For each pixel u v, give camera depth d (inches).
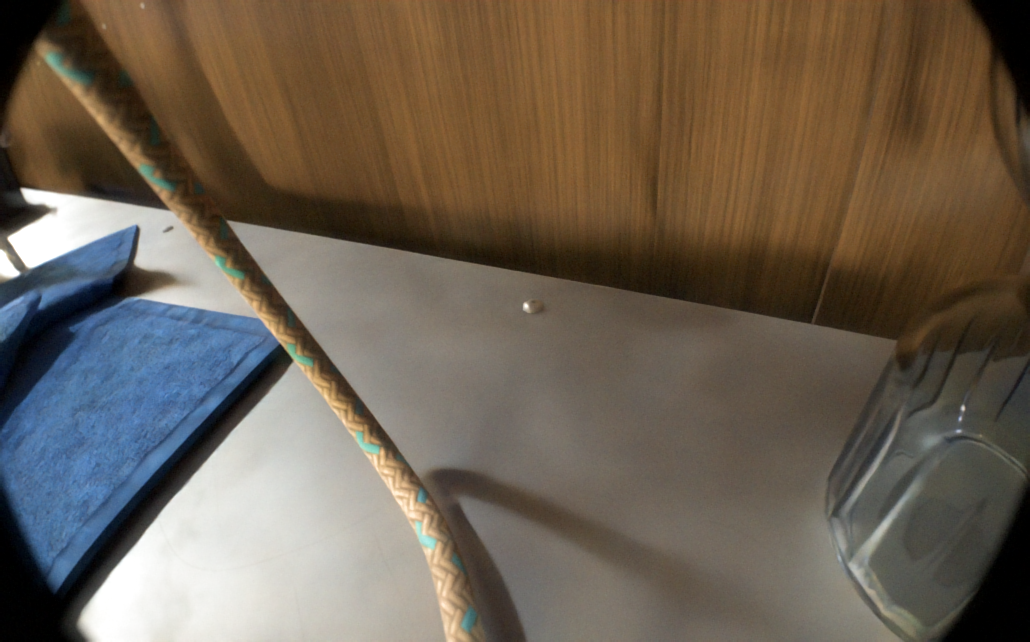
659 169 10.43
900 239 8.93
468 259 15.11
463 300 8.89
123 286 11.16
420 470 5.97
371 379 7.43
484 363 7.43
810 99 8.49
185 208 3.92
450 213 14.27
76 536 5.18
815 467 5.30
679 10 8.45
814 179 9.31
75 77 2.26
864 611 3.96
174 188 3.67
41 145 27.90
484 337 7.95
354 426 5.65
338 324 8.73
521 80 10.76
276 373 7.80
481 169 12.98
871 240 9.18
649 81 9.78
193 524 5.58
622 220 11.93
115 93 2.59
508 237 14.01
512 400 6.75
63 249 14.04
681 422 6.10
